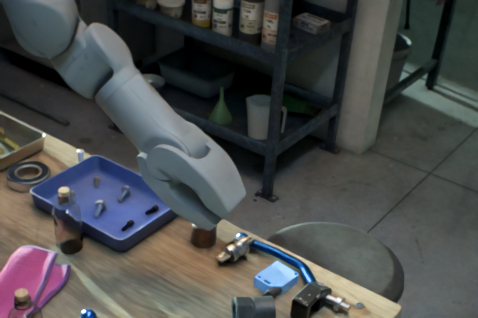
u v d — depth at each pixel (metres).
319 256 1.487
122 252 1.083
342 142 2.933
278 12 2.289
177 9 2.557
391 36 2.668
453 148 2.990
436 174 2.827
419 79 3.483
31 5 0.821
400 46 3.261
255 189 2.679
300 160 2.853
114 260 1.068
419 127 3.113
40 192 1.163
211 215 0.917
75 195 1.185
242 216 2.544
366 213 2.598
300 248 1.505
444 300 2.258
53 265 1.043
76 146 2.845
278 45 2.282
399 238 2.493
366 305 1.021
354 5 2.550
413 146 2.985
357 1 2.556
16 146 1.277
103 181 1.221
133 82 0.878
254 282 1.037
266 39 2.353
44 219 1.136
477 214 2.630
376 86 2.749
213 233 1.091
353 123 2.857
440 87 3.428
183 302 1.006
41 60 3.165
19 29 0.836
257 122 2.719
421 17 4.117
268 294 1.009
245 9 2.370
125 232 1.116
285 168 2.802
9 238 1.095
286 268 1.050
